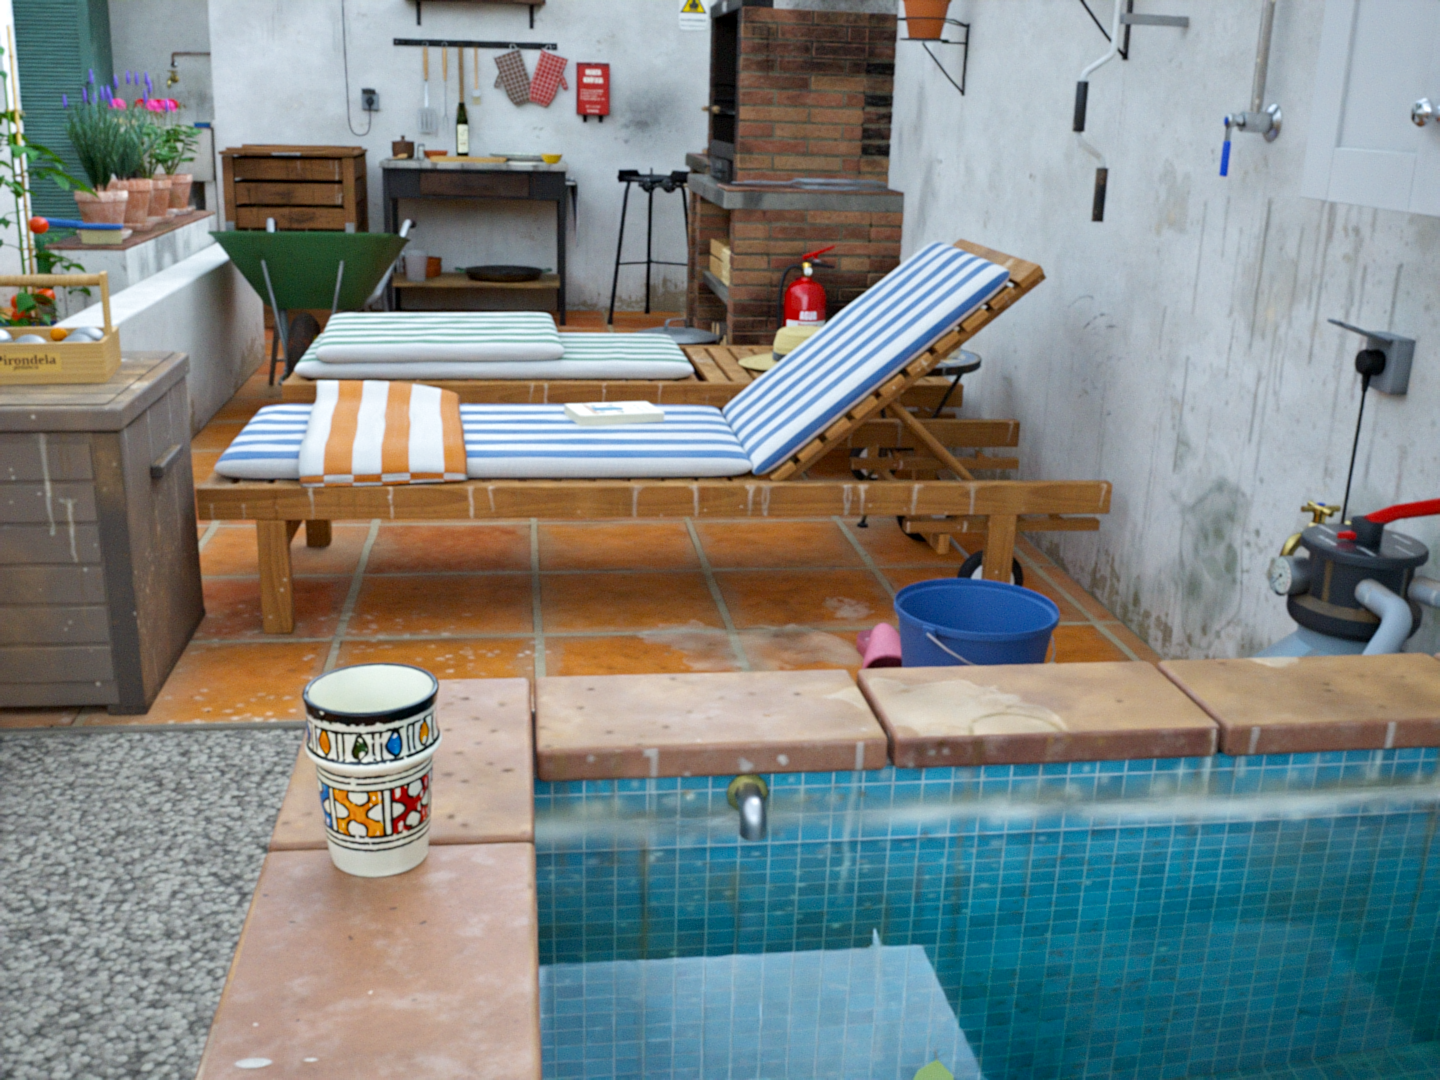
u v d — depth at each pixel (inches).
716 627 122.42
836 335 133.63
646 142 290.83
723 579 134.59
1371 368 85.24
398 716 34.21
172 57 372.02
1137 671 50.49
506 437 124.22
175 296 171.63
